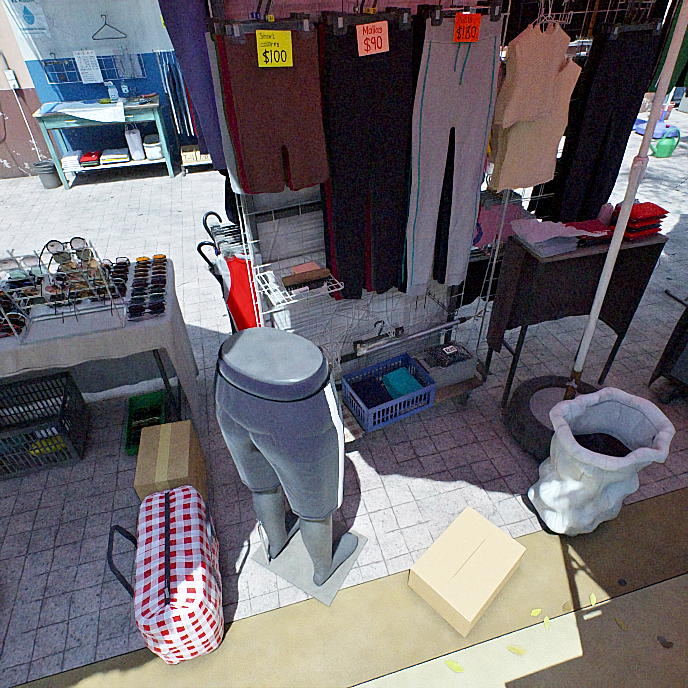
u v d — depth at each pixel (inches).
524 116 67.22
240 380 43.93
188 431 76.15
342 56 50.13
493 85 61.47
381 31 50.26
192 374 95.07
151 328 69.60
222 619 61.87
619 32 67.65
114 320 70.26
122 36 195.47
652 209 76.42
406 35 51.89
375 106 54.74
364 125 55.50
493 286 100.17
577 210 85.08
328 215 63.46
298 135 51.16
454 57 56.91
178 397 88.21
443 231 73.69
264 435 45.51
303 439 44.79
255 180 52.19
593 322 73.38
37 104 201.56
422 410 85.87
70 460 86.36
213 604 57.51
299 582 68.57
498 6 55.77
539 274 75.77
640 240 78.00
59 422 80.69
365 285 75.06
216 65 47.85
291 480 49.63
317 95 50.11
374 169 60.94
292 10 52.49
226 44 43.78
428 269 74.57
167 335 71.42
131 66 202.37
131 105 191.09
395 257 69.11
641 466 63.79
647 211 75.82
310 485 49.35
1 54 188.05
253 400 43.98
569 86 70.00
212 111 53.54
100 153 206.53
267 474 55.83
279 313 75.12
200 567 57.91
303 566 70.41
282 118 49.59
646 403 65.36
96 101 198.49
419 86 56.93
